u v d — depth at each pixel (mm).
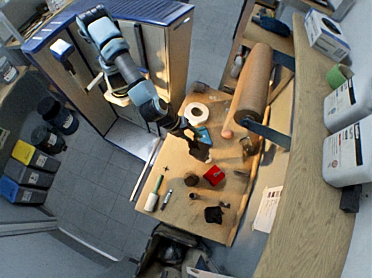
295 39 339
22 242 1067
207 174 909
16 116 1317
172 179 966
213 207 841
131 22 528
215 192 948
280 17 1189
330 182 236
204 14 2491
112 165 1903
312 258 224
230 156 985
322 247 226
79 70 971
